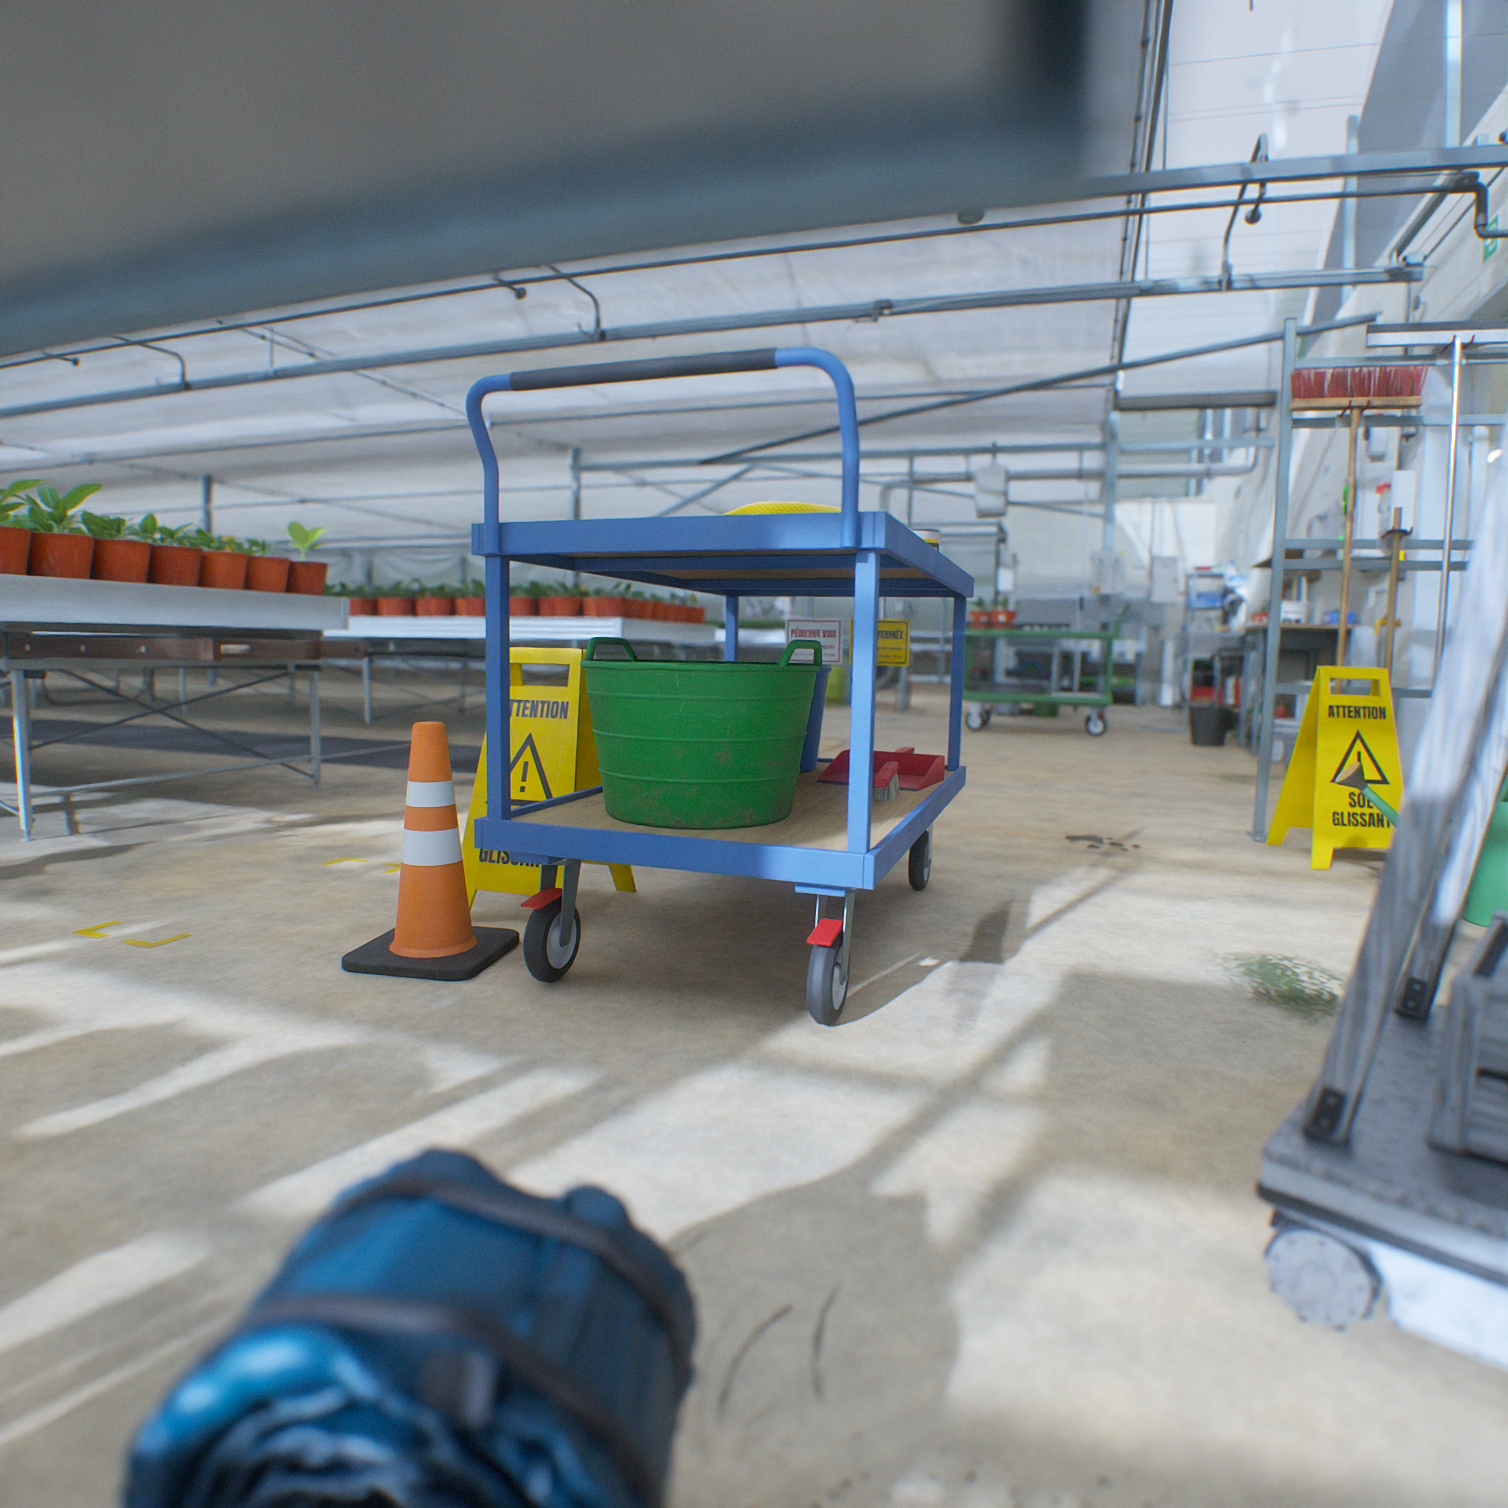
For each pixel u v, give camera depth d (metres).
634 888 2.331
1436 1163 0.791
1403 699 4.607
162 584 3.027
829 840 1.543
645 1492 0.457
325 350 6.838
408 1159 0.614
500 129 0.170
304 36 0.141
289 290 0.220
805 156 0.176
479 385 1.407
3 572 2.504
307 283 0.217
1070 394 7.612
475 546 1.546
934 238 4.811
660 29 0.140
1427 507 4.449
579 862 1.726
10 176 0.181
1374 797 2.219
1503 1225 0.700
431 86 0.155
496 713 1.583
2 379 7.404
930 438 9.427
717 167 0.181
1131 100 0.131
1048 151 0.162
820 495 13.093
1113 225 4.517
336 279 0.214
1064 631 7.122
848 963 1.581
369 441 9.978
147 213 0.201
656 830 1.596
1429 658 4.511
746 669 1.547
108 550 2.823
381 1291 0.486
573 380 1.356
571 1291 0.534
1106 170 0.160
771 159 0.178
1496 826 2.106
